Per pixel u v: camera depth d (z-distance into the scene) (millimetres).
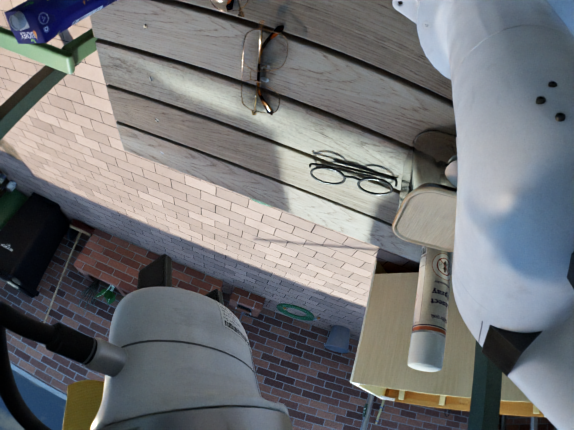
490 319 154
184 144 567
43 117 1951
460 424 3583
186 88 455
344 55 355
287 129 468
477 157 113
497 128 104
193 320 121
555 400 140
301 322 3893
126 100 511
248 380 124
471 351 1469
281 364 3600
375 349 1786
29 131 2168
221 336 126
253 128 486
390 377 1633
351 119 418
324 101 408
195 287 3389
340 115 419
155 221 2769
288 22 332
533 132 91
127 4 357
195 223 2548
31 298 3300
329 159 493
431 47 240
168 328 113
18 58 1517
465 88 137
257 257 2717
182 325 117
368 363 1756
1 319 72
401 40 311
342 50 342
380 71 354
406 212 370
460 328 1574
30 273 3036
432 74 330
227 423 87
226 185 634
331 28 324
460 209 136
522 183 93
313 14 317
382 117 400
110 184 2459
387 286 1997
